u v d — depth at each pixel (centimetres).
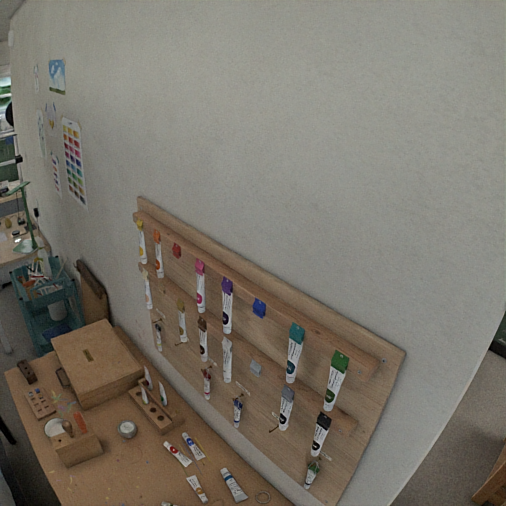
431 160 40.0
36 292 182.8
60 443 90.1
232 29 56.5
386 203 46.5
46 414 108.8
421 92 38.0
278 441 82.4
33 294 173.5
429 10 33.2
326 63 46.2
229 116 63.9
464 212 38.7
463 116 35.3
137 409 118.0
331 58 45.3
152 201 95.7
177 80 72.2
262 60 54.2
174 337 108.3
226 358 80.3
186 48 66.9
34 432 102.4
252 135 61.1
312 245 58.6
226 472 97.2
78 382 115.7
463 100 34.6
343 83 45.4
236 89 60.5
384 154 44.5
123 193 109.2
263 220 65.5
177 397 124.4
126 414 115.6
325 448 69.4
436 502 156.5
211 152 70.8
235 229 72.3
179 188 83.5
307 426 71.7
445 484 166.1
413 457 53.9
